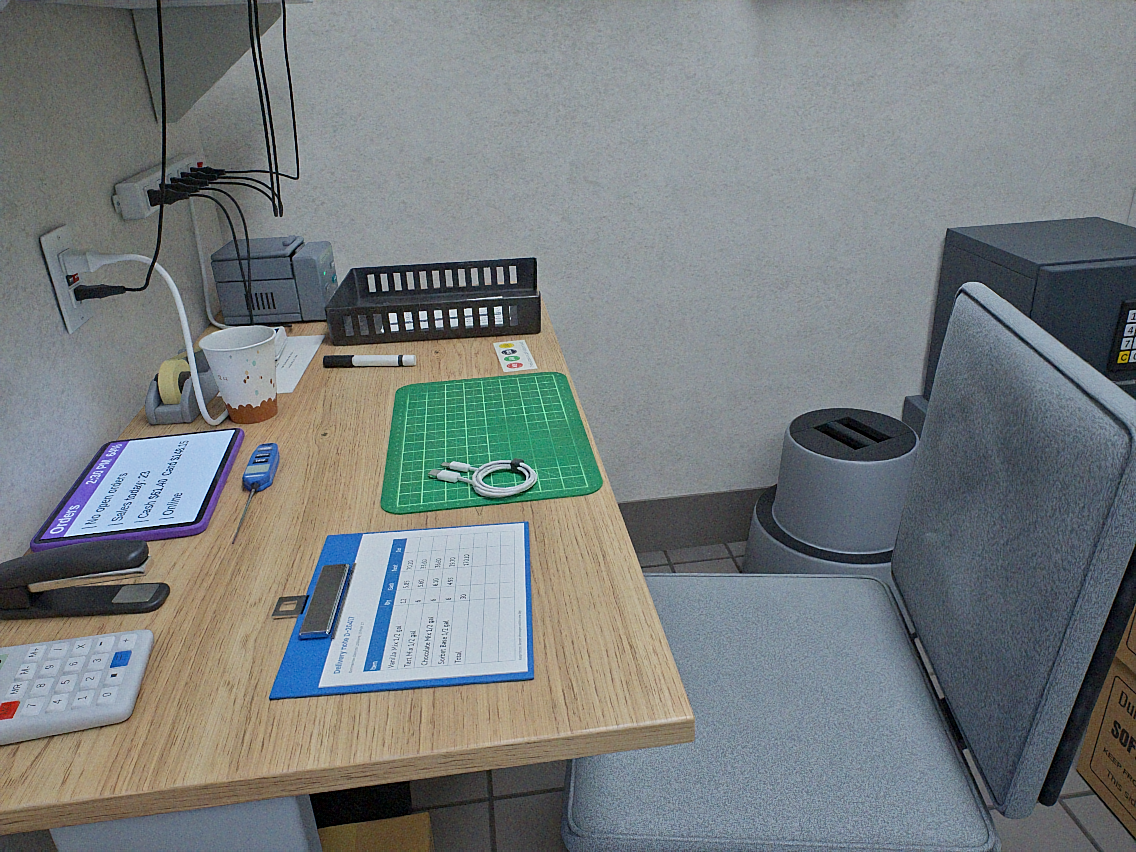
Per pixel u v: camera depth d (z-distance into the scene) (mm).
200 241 1510
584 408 1940
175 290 1026
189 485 944
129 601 756
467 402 1143
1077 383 748
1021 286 1612
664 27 1633
